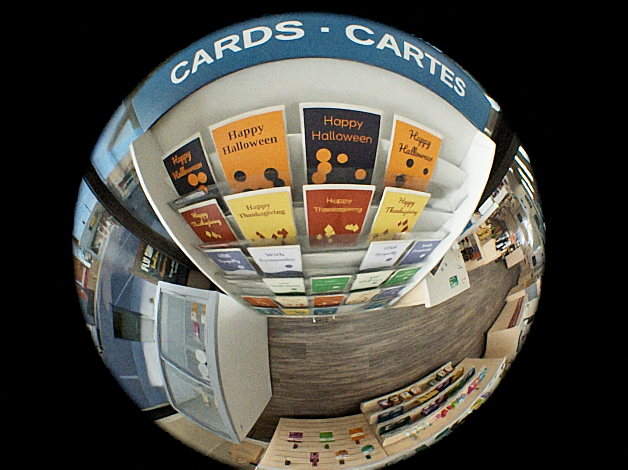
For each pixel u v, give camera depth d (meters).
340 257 0.375
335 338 1.127
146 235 0.503
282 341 1.129
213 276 0.381
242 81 0.084
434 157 0.159
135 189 0.267
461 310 1.001
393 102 0.115
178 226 0.241
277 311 0.644
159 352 0.319
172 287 0.543
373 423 0.355
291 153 0.195
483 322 0.724
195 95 0.071
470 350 0.597
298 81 0.102
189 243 0.283
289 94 0.123
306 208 0.253
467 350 0.630
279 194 0.223
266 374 0.846
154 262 0.872
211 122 0.137
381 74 0.069
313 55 0.052
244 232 0.295
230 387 0.374
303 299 0.520
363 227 0.324
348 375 0.918
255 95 0.115
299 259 0.354
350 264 0.436
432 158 0.162
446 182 0.207
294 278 0.406
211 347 0.414
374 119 0.134
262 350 0.921
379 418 0.376
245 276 0.384
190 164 0.167
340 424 0.450
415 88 0.068
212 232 0.288
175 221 0.229
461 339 0.783
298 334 1.162
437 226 0.313
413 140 0.146
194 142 0.137
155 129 0.079
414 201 0.228
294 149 0.188
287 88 0.113
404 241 0.308
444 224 0.300
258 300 0.545
